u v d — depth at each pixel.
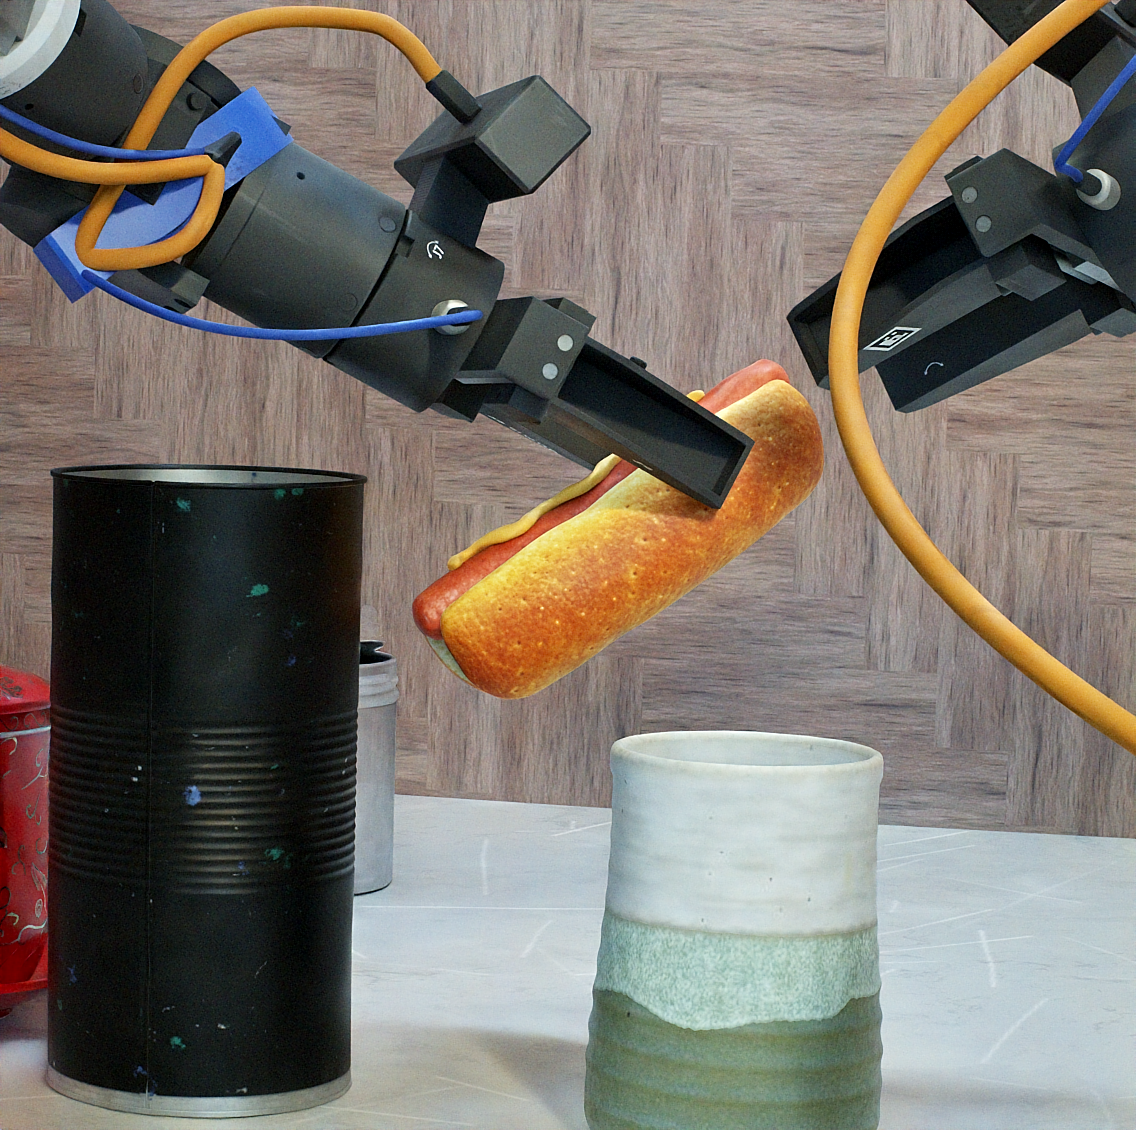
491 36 1.624
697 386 1.614
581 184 1.619
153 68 0.998
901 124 1.583
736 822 0.939
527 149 1.002
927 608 1.597
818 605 1.608
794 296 1.600
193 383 1.670
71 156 0.978
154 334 1.672
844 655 1.607
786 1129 0.942
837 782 0.945
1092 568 1.578
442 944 1.282
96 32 0.957
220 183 1.004
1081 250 0.974
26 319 1.687
